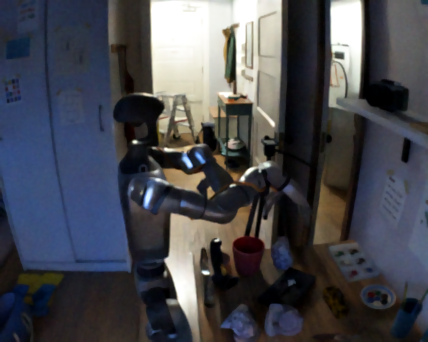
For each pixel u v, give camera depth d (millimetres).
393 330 769
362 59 1114
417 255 870
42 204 2044
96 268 2259
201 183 1015
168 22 5024
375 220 1146
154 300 1022
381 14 968
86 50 1776
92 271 2266
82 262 2232
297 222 2036
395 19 890
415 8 755
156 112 879
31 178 1976
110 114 1887
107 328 1767
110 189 2085
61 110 1879
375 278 1030
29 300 1867
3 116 1816
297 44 1854
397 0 843
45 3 1616
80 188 2062
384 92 806
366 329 818
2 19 1595
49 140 1907
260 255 1061
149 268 1046
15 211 2040
